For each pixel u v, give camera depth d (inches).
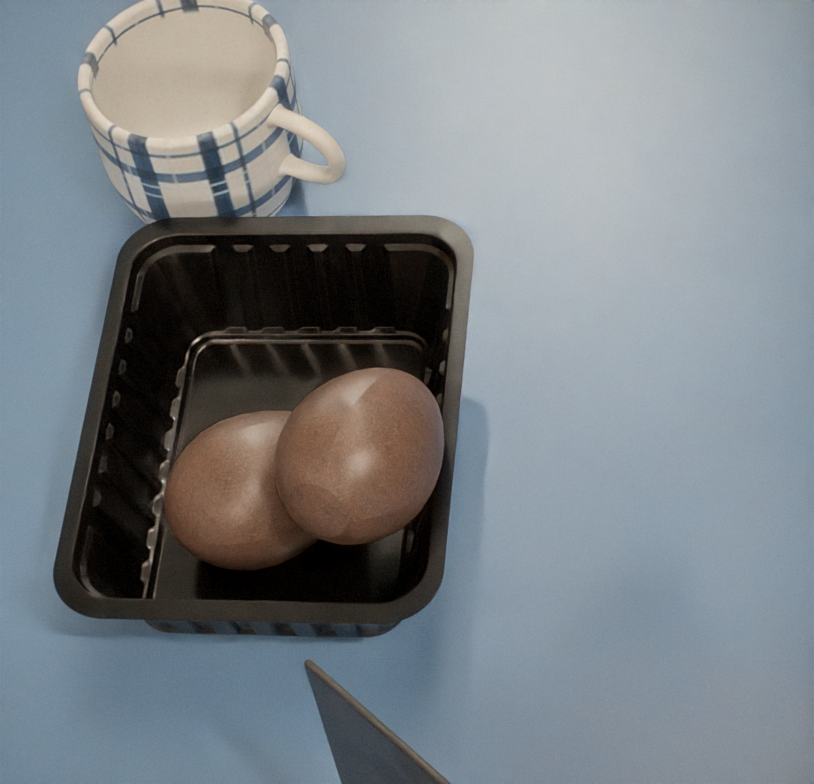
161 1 40.59
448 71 42.97
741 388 38.07
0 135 43.53
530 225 40.62
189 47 41.51
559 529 36.98
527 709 35.22
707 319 38.96
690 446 37.55
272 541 35.86
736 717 34.69
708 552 36.38
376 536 34.52
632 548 36.60
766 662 35.15
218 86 42.19
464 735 35.11
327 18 44.17
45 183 42.69
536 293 39.75
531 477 37.61
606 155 41.31
